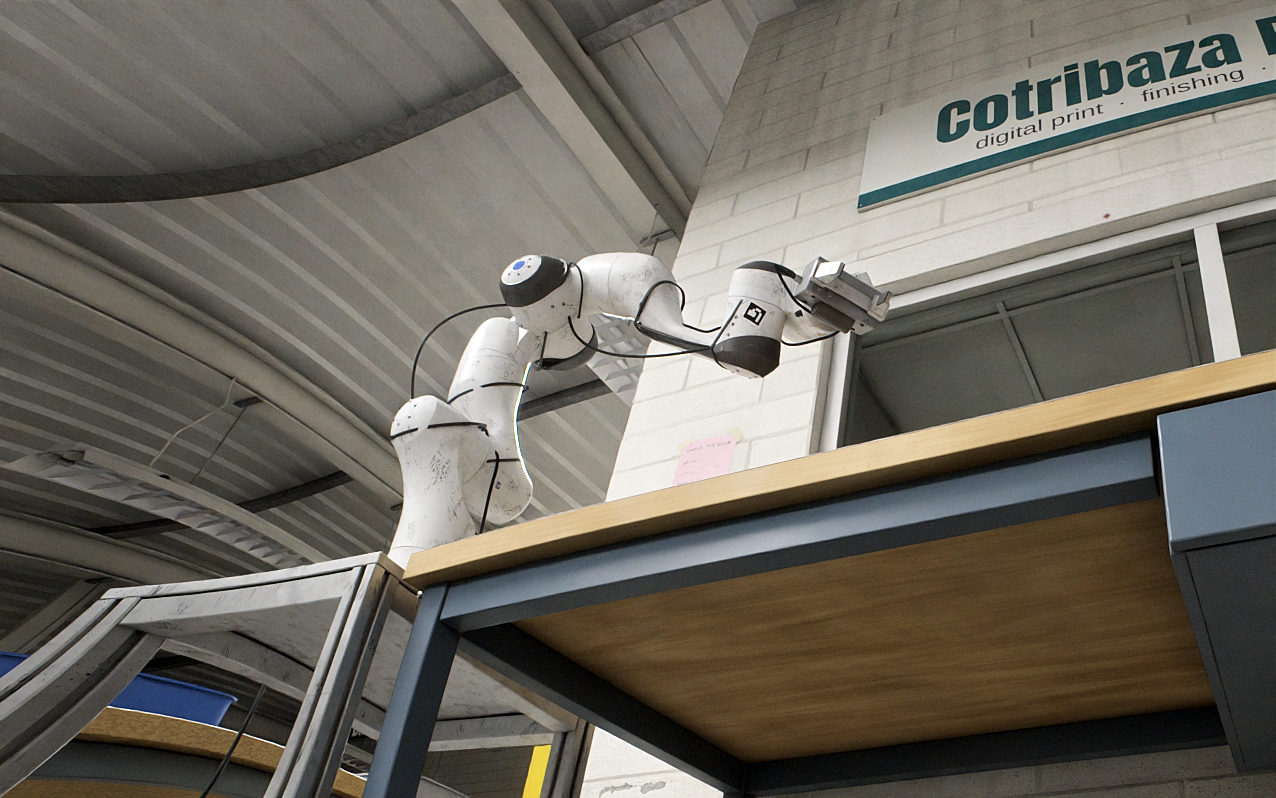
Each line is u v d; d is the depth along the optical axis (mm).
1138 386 742
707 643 1093
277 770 826
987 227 2076
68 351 4616
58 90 3534
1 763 931
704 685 1202
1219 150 1954
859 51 2738
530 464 5471
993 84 2353
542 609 917
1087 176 2049
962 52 2523
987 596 993
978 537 890
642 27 2995
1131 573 951
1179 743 1256
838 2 3004
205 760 1384
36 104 3596
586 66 3099
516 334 1443
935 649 1109
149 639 1004
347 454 4706
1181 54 2159
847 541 807
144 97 3479
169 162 3667
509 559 925
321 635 1092
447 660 942
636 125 3344
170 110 3497
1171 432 714
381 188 3695
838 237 2250
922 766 1366
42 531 5723
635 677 1179
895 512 796
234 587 984
